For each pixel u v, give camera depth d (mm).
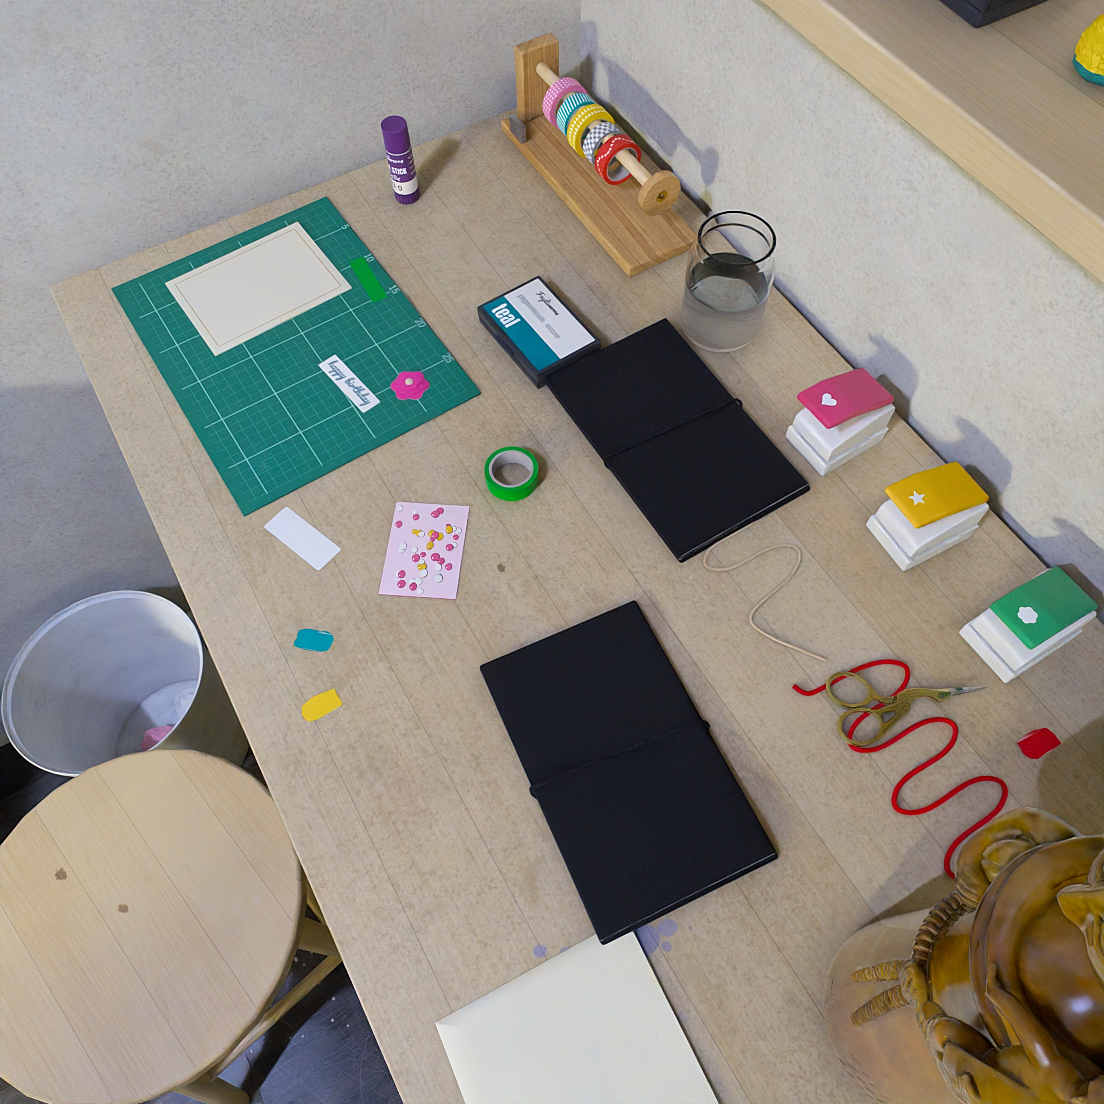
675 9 823
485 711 659
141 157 842
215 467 765
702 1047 555
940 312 706
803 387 798
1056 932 349
